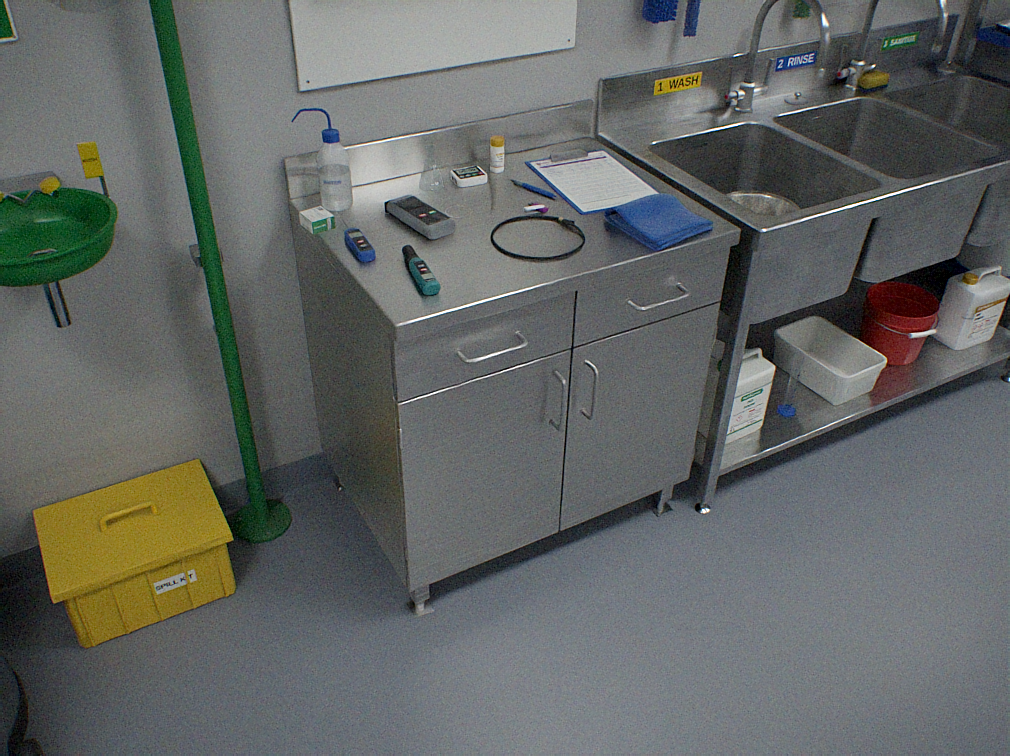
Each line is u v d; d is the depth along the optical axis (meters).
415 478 1.999
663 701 2.118
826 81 2.826
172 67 1.797
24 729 2.009
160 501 2.299
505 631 2.272
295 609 2.318
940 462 2.798
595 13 2.320
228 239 2.157
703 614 2.321
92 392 2.194
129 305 2.124
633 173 2.285
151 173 1.989
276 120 2.063
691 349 2.232
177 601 2.266
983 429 2.928
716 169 2.616
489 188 2.213
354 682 2.149
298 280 2.307
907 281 3.364
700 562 2.461
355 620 2.293
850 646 2.248
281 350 2.393
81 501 2.296
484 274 1.882
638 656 2.217
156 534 2.209
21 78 1.773
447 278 1.868
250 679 2.152
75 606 2.122
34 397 2.129
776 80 2.721
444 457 2.009
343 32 2.015
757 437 2.640
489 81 2.274
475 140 2.309
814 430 2.669
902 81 2.878
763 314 2.301
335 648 2.225
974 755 2.019
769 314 2.313
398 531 2.125
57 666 2.174
